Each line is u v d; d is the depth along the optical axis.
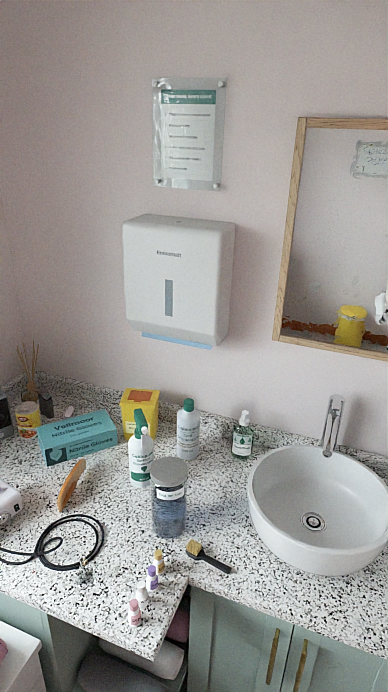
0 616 1.075
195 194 1.223
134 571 1.040
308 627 0.955
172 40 1.087
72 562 1.057
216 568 1.052
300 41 0.993
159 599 0.981
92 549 1.084
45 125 1.303
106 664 1.162
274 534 1.003
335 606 0.977
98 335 1.557
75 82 1.218
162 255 1.192
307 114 1.046
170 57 1.104
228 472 1.342
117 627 0.925
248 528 1.159
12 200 1.455
